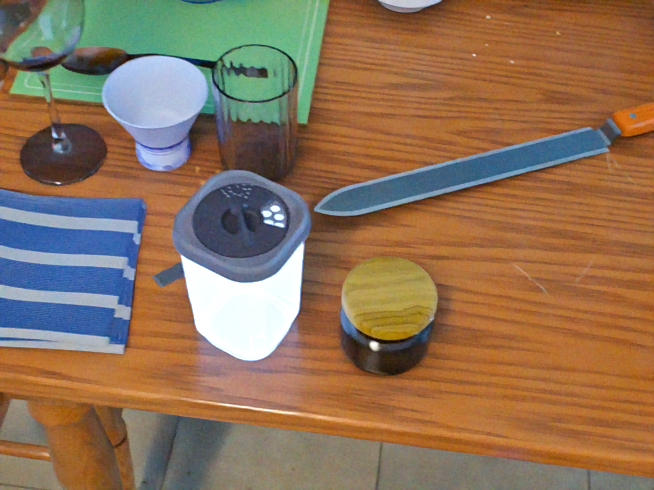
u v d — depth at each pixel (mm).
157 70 831
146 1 971
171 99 841
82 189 828
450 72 929
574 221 824
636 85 927
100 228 793
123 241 786
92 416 931
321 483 1480
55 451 945
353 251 797
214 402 711
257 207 663
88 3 966
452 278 784
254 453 1506
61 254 779
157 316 753
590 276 789
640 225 823
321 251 796
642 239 814
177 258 787
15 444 1307
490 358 740
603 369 737
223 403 711
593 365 739
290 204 666
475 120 892
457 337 750
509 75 929
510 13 984
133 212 805
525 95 914
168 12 962
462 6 989
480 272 788
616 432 706
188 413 723
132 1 970
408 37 958
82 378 719
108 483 1010
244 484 1475
